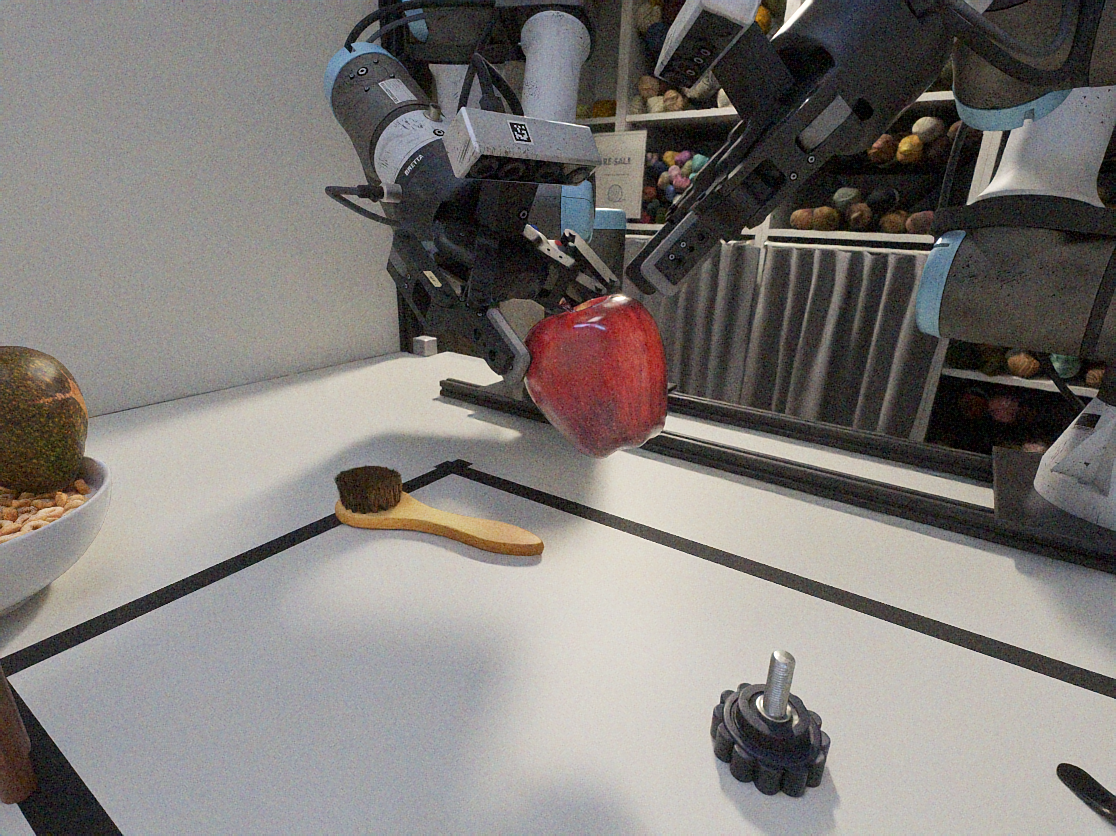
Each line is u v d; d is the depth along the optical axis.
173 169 0.652
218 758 0.251
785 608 0.360
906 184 2.101
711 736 0.269
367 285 0.896
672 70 0.317
